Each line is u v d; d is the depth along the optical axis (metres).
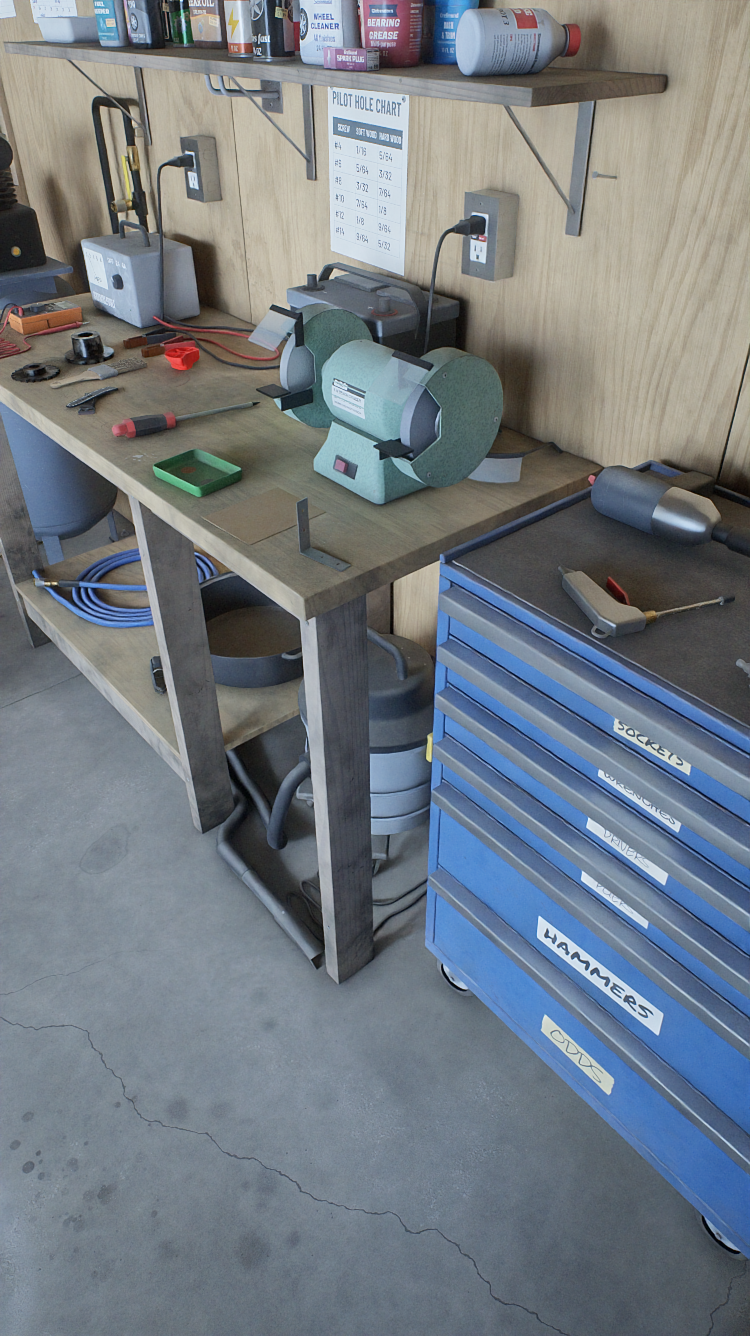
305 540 1.208
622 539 1.153
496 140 1.337
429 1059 1.585
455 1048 1.601
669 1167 1.272
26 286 2.353
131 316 1.997
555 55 1.103
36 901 1.866
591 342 1.351
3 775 2.165
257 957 1.754
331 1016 1.652
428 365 1.121
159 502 1.354
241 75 1.345
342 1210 1.390
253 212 1.875
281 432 1.542
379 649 1.805
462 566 1.105
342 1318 1.278
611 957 1.174
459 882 1.417
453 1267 1.327
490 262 1.383
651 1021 1.162
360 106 1.520
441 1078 1.557
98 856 1.961
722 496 1.247
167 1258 1.340
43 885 1.899
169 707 2.023
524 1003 1.409
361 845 1.521
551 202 1.307
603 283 1.294
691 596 1.045
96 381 1.749
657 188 1.174
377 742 1.704
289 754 2.216
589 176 1.243
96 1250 1.349
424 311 1.442
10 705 2.376
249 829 2.020
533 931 1.300
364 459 1.315
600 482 1.167
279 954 1.759
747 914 0.913
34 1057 1.593
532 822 1.144
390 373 1.235
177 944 1.779
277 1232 1.366
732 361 1.190
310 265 1.799
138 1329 1.269
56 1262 1.337
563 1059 1.384
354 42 1.258
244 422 1.578
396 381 1.234
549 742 1.093
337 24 1.238
